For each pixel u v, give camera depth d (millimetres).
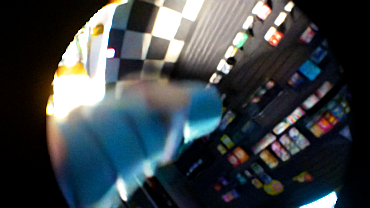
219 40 1461
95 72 403
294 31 1024
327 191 1181
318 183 1230
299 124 1224
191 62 1774
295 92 1173
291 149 1230
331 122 944
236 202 1989
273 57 1199
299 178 1283
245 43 1307
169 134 57
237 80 1477
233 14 1282
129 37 1223
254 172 1666
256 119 1472
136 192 3917
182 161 2515
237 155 1653
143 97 50
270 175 1545
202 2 1424
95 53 359
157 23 1304
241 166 1760
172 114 50
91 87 430
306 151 1256
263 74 1300
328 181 1161
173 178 4157
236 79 1480
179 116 54
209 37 1520
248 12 1193
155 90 57
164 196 3492
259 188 1683
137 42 1322
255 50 1289
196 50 1676
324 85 923
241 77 1441
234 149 1752
